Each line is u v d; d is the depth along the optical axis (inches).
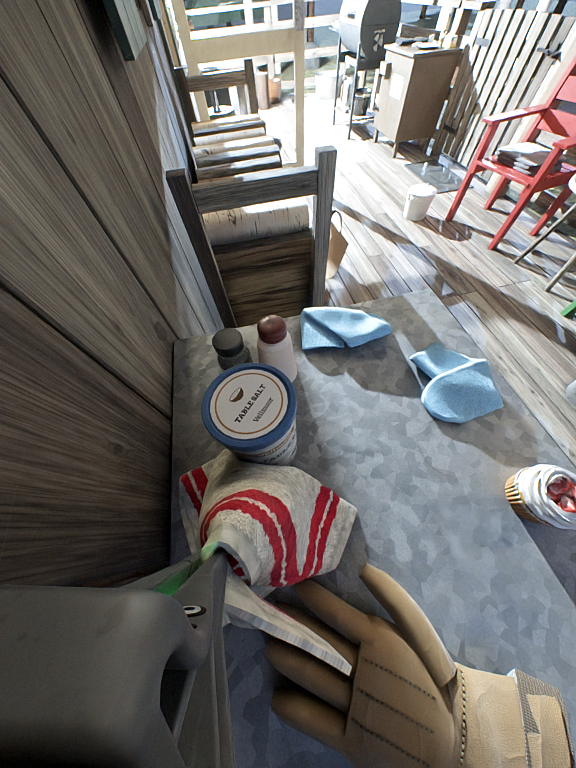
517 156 63.84
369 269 73.34
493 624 9.27
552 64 67.43
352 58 114.68
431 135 108.21
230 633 9.56
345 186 101.21
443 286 67.89
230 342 11.86
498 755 6.95
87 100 13.03
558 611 9.35
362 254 77.25
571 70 60.09
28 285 7.11
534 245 65.57
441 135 105.85
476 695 7.69
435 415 13.41
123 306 12.03
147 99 26.19
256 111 52.57
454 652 8.96
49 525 6.20
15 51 8.53
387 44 103.63
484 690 7.74
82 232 10.10
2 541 5.16
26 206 7.63
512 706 7.47
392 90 101.71
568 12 317.90
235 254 30.21
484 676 8.01
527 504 10.14
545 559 10.16
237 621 8.37
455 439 12.86
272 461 10.05
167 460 13.04
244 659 9.17
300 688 8.72
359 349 16.17
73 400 7.81
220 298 31.52
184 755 2.27
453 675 7.92
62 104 10.61
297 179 22.56
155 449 12.09
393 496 11.67
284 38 72.88
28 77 8.89
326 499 11.41
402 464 12.38
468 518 11.05
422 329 16.74
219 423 8.11
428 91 96.02
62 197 9.35
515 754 6.92
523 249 74.18
